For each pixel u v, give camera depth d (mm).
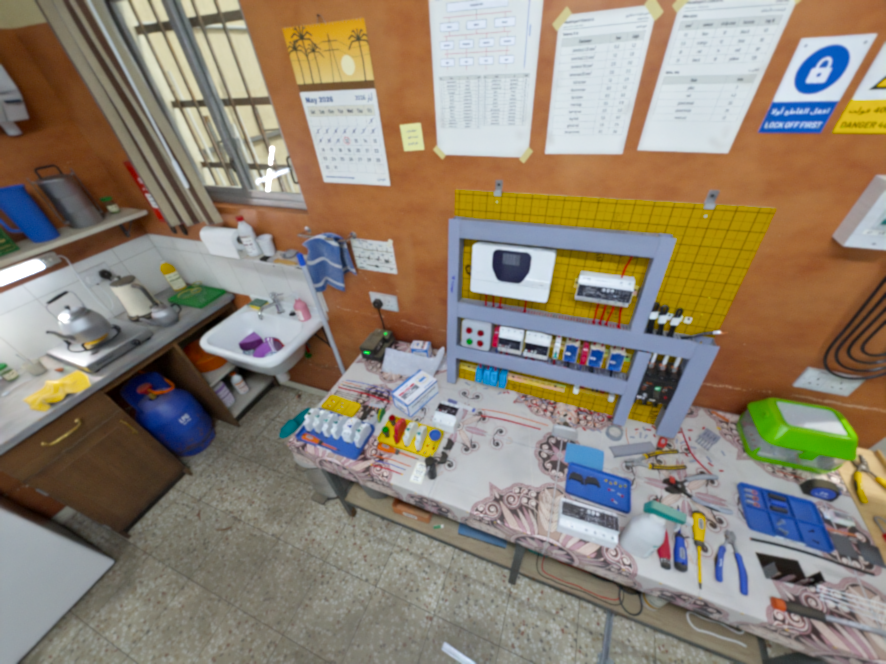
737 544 972
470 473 1185
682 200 942
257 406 2467
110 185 1799
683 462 1171
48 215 1610
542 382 1381
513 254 1100
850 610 847
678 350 1068
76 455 1513
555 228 1031
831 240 879
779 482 1099
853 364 1048
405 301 1582
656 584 933
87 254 1767
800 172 819
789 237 907
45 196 1589
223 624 1501
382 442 1286
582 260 1103
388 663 1373
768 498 1060
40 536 1397
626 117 872
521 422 1336
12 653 1384
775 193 861
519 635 1416
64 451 1475
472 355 1374
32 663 1434
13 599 1356
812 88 727
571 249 1099
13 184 1493
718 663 1317
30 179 1536
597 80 847
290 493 1947
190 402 2058
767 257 954
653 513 837
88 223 1627
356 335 1887
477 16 853
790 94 744
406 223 1313
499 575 1583
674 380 1118
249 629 1482
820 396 1150
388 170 1200
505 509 1085
